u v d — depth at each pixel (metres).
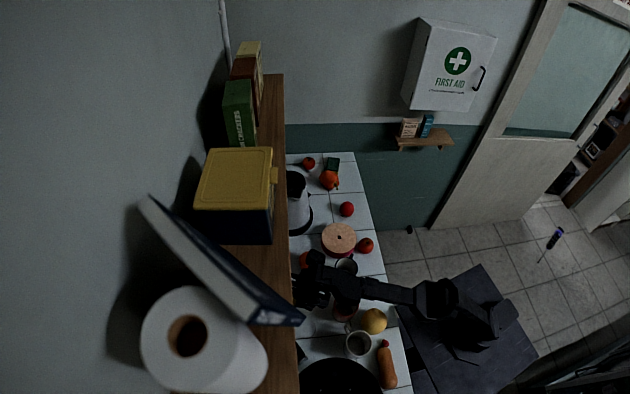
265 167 0.502
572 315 1.597
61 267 0.192
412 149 1.459
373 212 1.876
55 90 0.188
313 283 0.585
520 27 0.939
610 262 1.898
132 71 0.326
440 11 0.898
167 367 0.199
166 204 0.446
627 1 0.755
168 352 0.208
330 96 1.163
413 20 0.925
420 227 2.120
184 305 0.239
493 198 1.860
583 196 2.192
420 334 0.816
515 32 0.958
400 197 1.781
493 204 1.926
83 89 0.228
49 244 0.180
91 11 0.222
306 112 1.213
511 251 1.987
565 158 1.599
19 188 0.152
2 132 0.135
